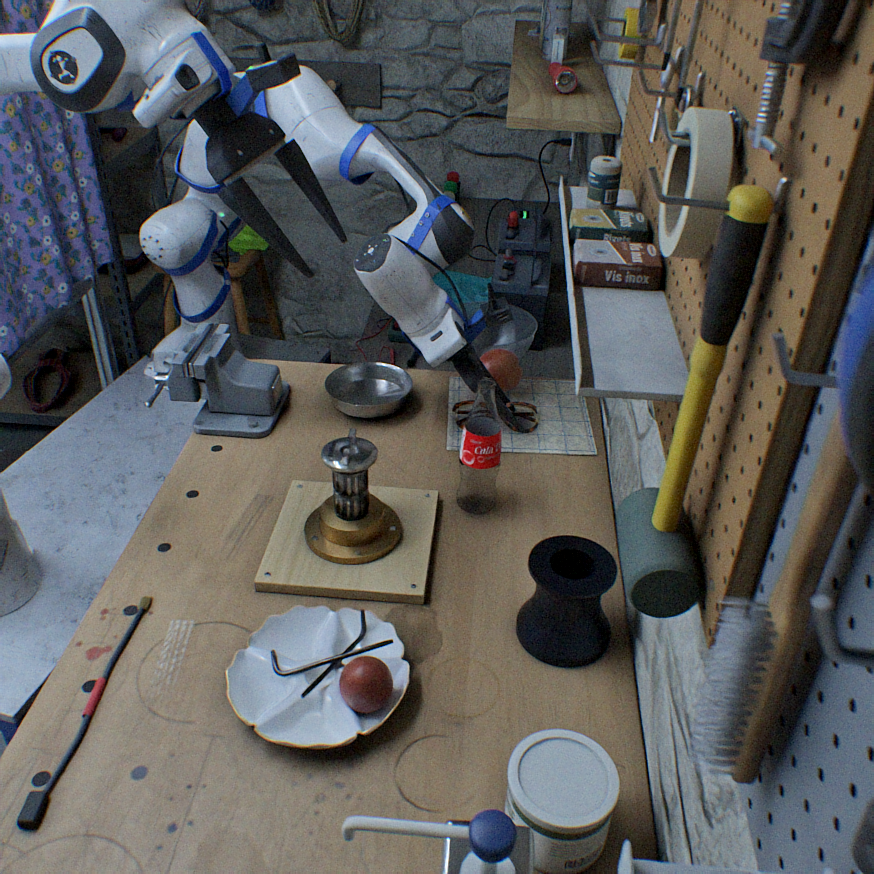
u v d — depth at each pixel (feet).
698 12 2.264
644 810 2.850
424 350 4.167
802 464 1.517
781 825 1.497
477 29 8.305
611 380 2.394
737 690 1.447
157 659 3.331
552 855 2.593
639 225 3.196
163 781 2.896
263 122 3.211
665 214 2.313
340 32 8.222
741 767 1.541
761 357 1.793
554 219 8.658
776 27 1.581
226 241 5.603
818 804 1.347
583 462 4.491
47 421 9.575
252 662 3.259
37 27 5.846
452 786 2.907
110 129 8.750
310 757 2.987
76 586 4.365
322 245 9.688
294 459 4.451
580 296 2.850
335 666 3.195
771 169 1.814
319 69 8.569
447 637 3.461
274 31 8.476
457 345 4.103
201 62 2.913
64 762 2.924
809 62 1.625
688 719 2.496
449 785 2.909
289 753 2.998
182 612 3.540
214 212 5.446
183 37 2.896
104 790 2.863
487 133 8.843
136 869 2.644
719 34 2.365
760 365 1.796
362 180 4.606
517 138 8.845
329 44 8.498
